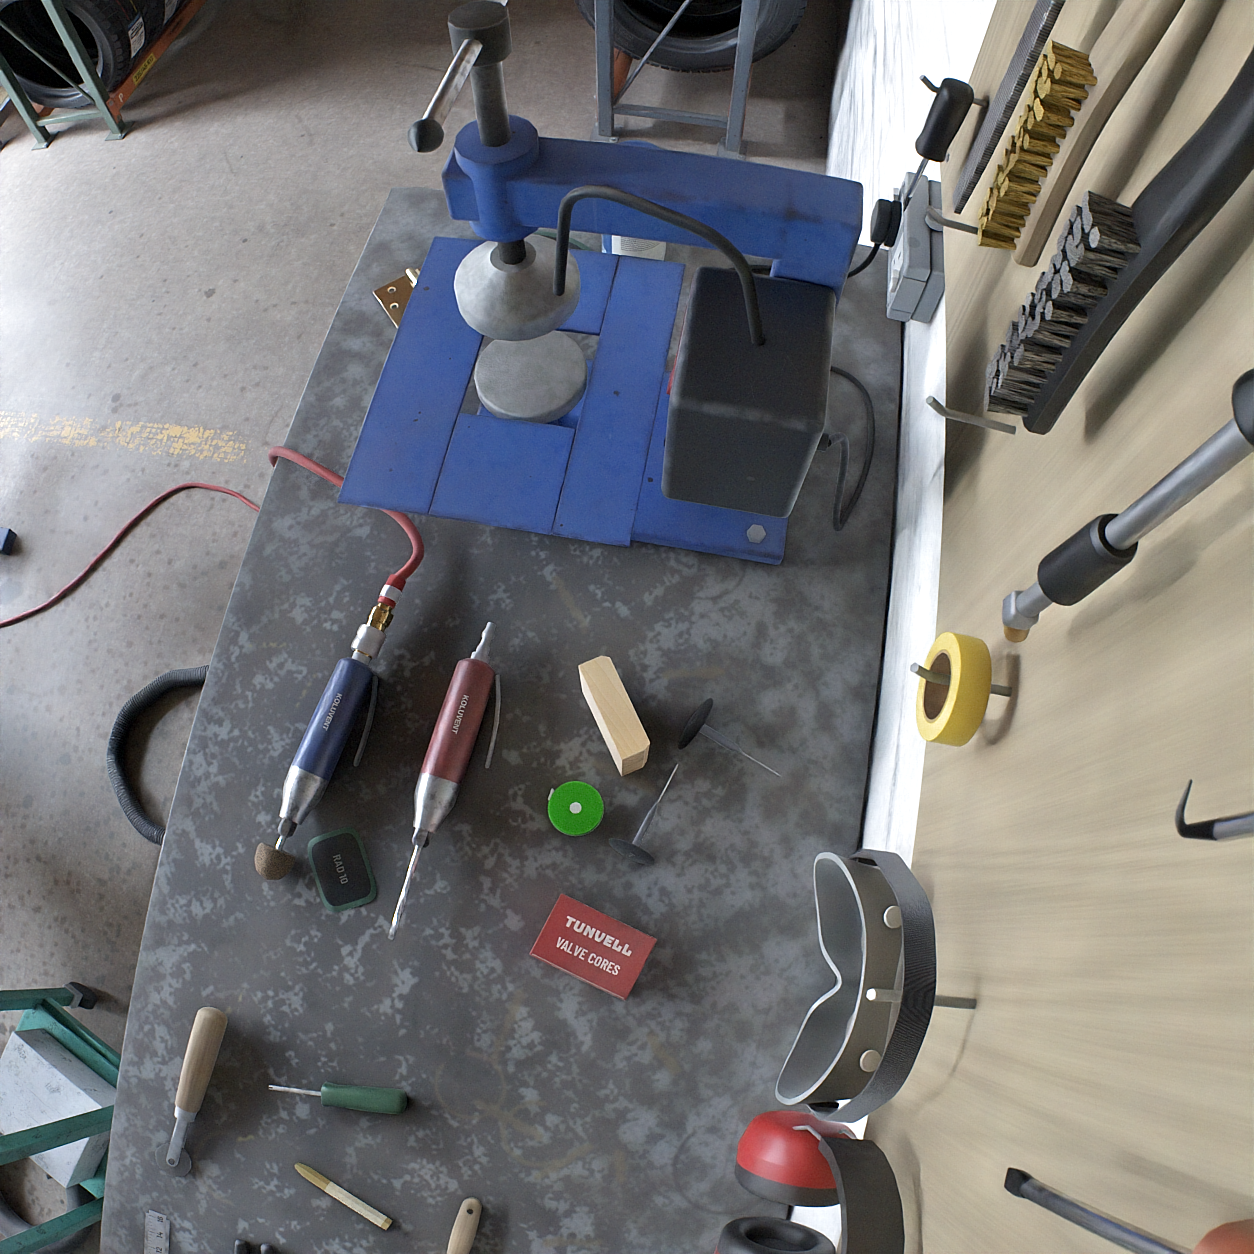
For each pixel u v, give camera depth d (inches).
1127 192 14.04
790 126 88.78
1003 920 16.06
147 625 72.03
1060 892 13.92
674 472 25.13
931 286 31.32
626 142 33.53
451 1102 29.06
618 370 31.75
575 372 31.60
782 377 21.95
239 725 33.15
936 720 18.48
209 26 99.16
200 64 96.01
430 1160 28.39
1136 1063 10.06
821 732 32.87
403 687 33.54
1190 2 10.52
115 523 75.02
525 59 92.95
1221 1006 8.58
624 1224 27.66
